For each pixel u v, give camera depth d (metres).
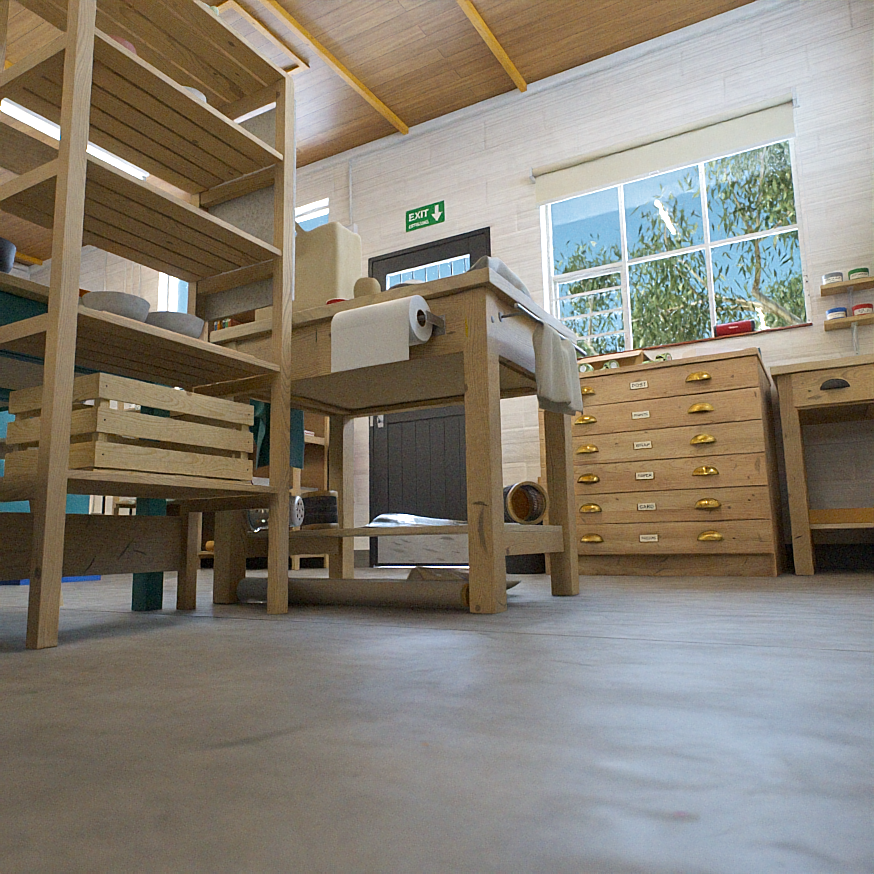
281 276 1.737
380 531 1.786
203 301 1.911
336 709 0.684
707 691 0.732
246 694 0.760
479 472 1.591
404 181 4.627
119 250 1.691
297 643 1.139
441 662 0.936
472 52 3.906
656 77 3.830
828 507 3.172
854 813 0.407
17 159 1.515
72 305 1.234
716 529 2.746
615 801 0.432
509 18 3.657
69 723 0.650
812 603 1.627
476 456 1.599
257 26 3.655
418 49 3.874
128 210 1.490
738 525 2.708
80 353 1.506
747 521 2.694
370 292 1.827
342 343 1.682
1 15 1.489
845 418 3.127
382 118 4.499
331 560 2.420
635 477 2.927
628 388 2.989
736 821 0.399
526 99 4.229
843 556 3.121
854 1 3.375
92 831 0.402
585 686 0.767
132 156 1.748
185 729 0.621
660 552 2.842
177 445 1.743
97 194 1.420
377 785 0.469
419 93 4.255
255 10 3.568
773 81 3.520
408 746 0.556
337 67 3.942
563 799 0.437
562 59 3.978
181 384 1.814
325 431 4.628
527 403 3.984
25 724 0.650
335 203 4.907
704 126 3.618
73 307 1.235
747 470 2.715
